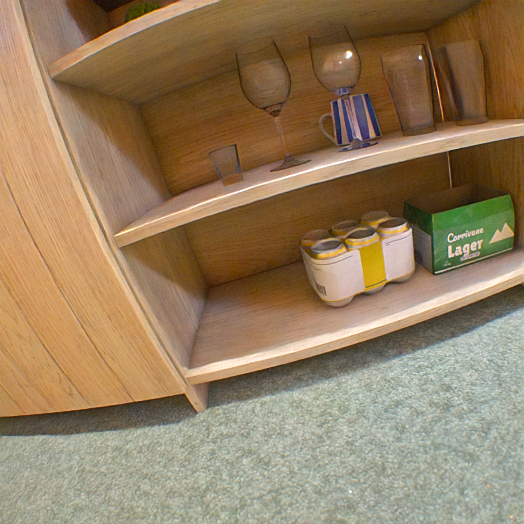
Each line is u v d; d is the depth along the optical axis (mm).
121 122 475
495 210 447
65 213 323
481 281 440
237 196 357
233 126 615
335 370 502
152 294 444
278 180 351
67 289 367
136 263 420
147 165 562
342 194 687
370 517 264
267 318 560
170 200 567
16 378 441
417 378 422
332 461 348
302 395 473
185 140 622
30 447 491
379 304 488
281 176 368
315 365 529
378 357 494
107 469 417
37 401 466
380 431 364
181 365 467
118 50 293
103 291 370
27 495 374
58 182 307
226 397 519
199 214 364
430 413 358
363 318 469
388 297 497
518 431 275
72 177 309
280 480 344
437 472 281
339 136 540
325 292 507
